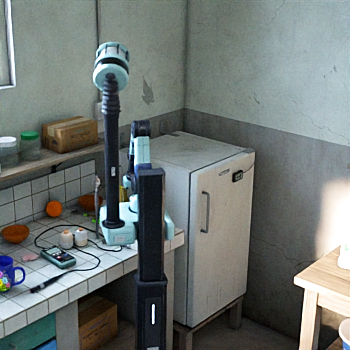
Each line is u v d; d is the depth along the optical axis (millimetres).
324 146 3269
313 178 3359
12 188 2985
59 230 3030
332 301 2799
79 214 3198
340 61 3094
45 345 2593
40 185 3107
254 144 3544
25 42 2854
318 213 3395
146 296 2596
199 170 3129
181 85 3731
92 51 3159
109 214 2501
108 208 2495
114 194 2471
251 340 3703
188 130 3826
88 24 3098
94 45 3159
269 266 3699
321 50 3142
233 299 3620
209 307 3449
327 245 3410
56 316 2605
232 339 3709
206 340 3697
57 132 2928
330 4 3052
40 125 3030
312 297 2850
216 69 3578
